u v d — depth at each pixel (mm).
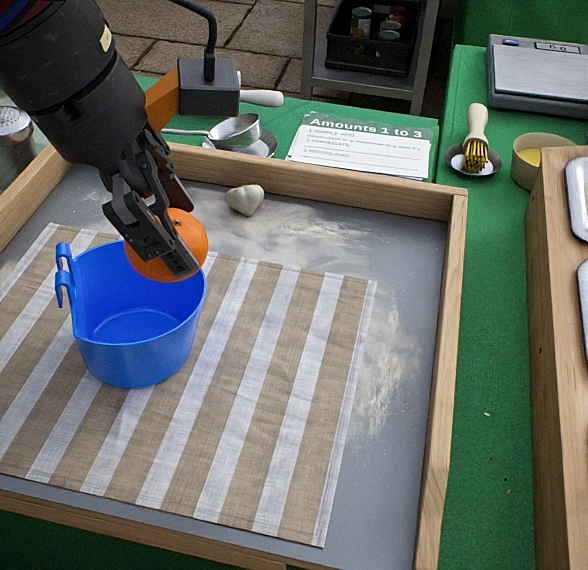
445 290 762
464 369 758
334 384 716
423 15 2906
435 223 924
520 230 942
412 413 695
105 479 627
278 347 751
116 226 497
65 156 500
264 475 636
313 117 1132
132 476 630
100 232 881
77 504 610
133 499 614
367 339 766
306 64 2434
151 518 603
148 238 536
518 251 909
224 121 1067
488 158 1064
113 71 472
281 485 629
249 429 672
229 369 726
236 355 740
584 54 1287
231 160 938
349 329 774
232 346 749
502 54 1253
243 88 2789
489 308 829
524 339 794
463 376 751
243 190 894
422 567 560
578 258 733
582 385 610
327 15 3361
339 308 798
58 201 928
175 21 3241
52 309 780
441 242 895
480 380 748
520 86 1164
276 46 3086
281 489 626
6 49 427
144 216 494
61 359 727
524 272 879
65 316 773
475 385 742
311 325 777
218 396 700
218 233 891
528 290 842
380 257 869
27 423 668
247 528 598
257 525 600
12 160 936
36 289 802
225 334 762
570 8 2097
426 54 2319
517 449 685
